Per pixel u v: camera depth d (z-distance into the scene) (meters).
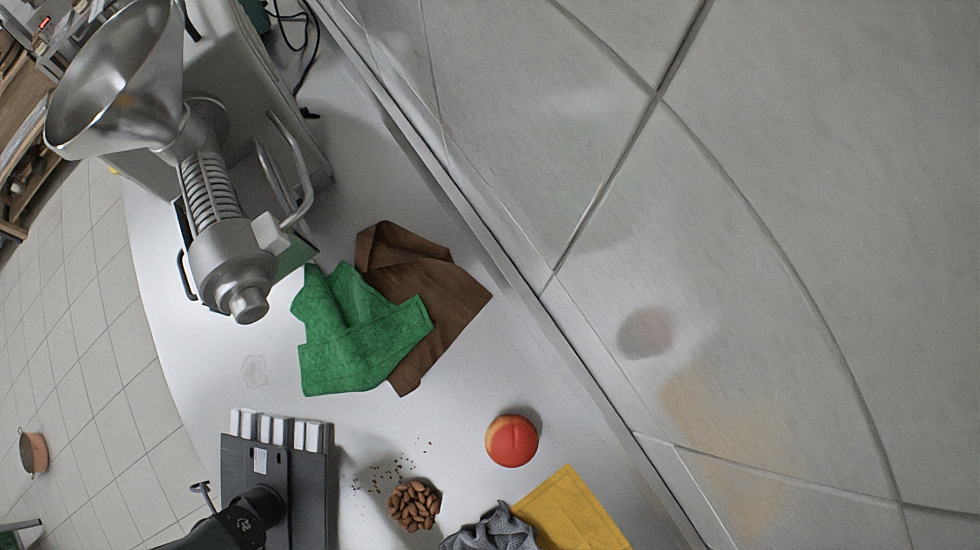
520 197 0.331
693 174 0.135
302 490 0.469
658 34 0.107
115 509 1.141
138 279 0.595
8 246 1.502
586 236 0.258
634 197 0.181
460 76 0.281
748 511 0.236
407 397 0.549
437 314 0.571
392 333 0.557
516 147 0.274
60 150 0.173
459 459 0.526
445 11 0.229
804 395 0.131
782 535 0.196
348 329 0.530
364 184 0.633
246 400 0.544
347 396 0.548
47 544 1.014
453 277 0.589
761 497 0.206
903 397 0.078
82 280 1.428
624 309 0.268
